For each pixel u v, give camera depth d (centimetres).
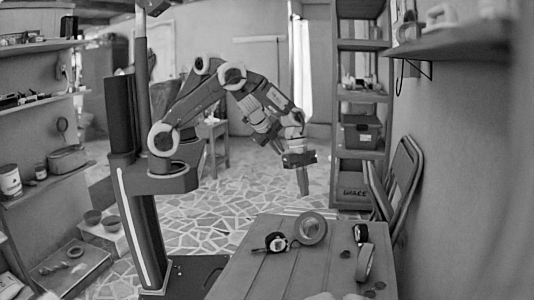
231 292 79.0
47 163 156.4
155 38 497.7
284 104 96.7
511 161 10.9
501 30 16.9
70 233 175.2
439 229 81.9
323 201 260.4
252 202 262.3
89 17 443.8
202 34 469.6
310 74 563.3
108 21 501.3
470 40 24.0
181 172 90.1
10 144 123.2
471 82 61.3
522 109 9.8
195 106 88.2
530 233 9.9
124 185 90.1
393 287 76.5
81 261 149.8
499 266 10.8
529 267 10.2
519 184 9.9
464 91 66.8
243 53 462.2
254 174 328.8
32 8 121.7
